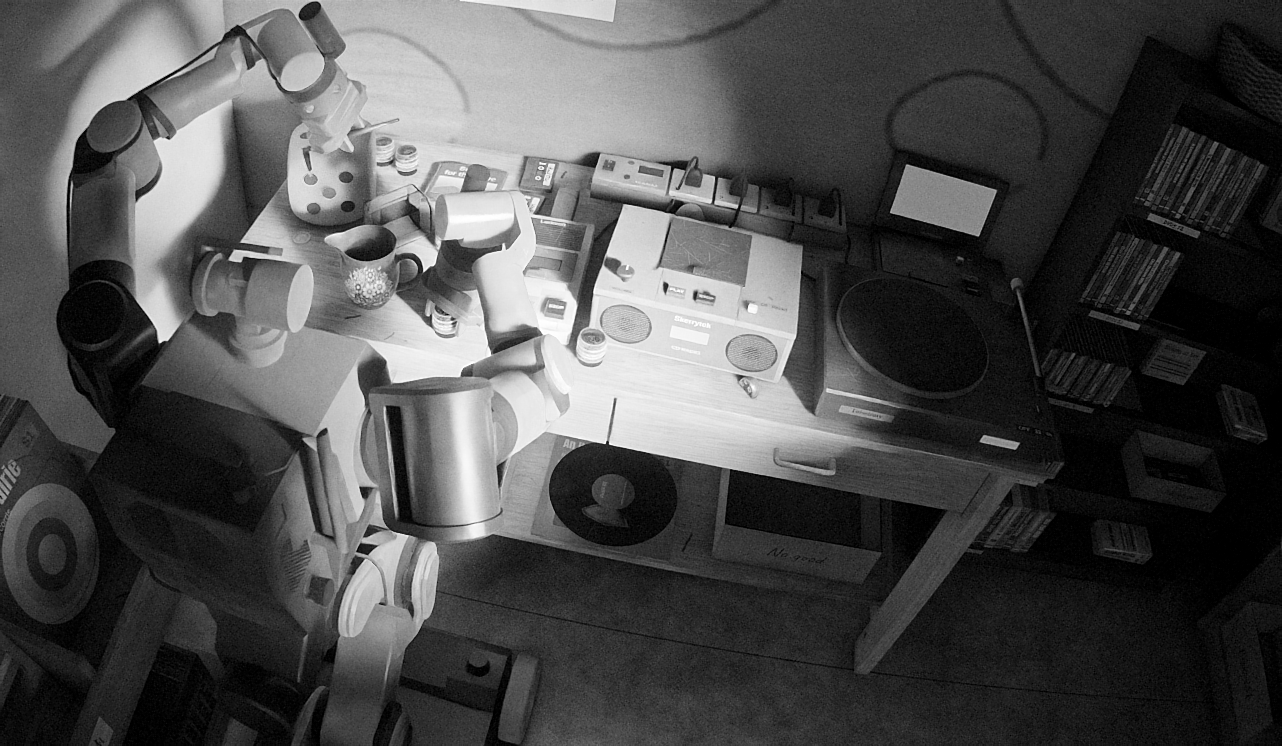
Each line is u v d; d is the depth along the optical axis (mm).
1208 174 1383
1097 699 2100
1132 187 1424
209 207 1807
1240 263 1692
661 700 1977
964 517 1588
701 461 1567
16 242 1129
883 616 1968
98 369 751
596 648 2043
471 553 2160
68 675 1071
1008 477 1491
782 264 1499
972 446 1428
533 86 1692
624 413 1502
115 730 1097
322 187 1510
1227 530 2394
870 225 1828
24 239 1150
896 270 1686
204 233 1814
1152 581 2333
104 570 1293
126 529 770
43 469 1167
